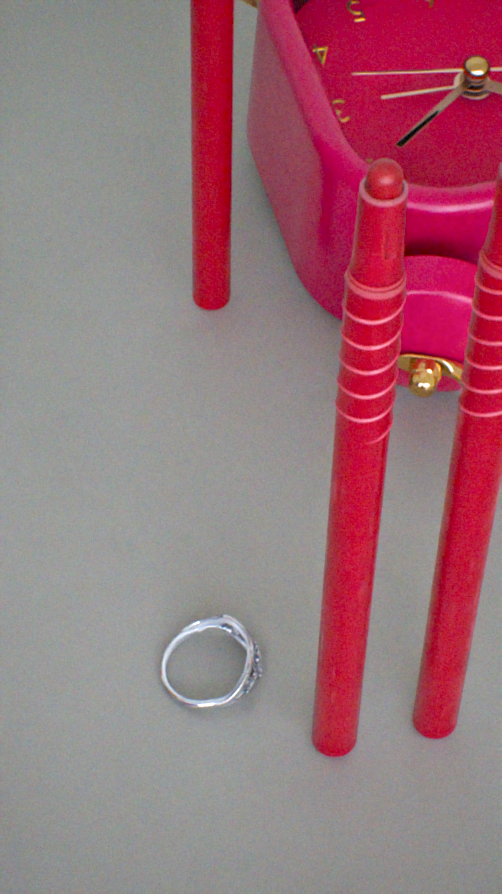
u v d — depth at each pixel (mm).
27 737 384
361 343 293
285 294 461
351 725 374
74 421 435
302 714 388
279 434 434
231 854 368
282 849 369
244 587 407
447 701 374
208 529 417
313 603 405
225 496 422
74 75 510
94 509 420
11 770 379
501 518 420
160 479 425
